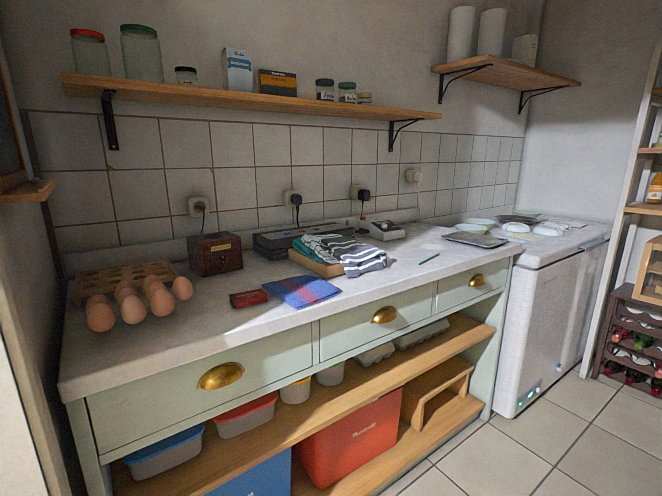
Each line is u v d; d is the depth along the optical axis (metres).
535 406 1.736
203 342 0.663
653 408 1.724
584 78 2.007
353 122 1.459
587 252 1.700
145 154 1.033
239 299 0.807
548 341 1.649
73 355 0.611
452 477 1.355
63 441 0.632
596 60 1.949
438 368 1.581
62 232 0.956
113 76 0.946
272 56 1.193
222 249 1.009
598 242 1.659
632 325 1.780
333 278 0.988
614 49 1.878
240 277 0.994
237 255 1.045
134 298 0.645
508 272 1.427
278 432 0.945
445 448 1.488
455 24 1.542
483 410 1.634
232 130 1.169
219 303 0.823
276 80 1.103
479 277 1.271
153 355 0.614
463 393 1.644
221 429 0.954
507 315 1.510
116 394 0.620
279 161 1.296
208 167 1.151
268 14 1.154
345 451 1.211
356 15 1.354
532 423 1.627
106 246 1.026
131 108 0.986
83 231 0.984
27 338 0.448
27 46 0.836
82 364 0.585
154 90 0.827
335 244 1.062
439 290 1.159
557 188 2.213
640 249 1.921
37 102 0.868
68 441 0.678
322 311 0.827
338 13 1.306
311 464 1.201
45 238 0.886
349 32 1.352
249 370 0.778
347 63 1.378
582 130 2.055
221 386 0.713
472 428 1.596
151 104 1.013
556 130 2.166
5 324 0.409
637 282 1.696
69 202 0.951
